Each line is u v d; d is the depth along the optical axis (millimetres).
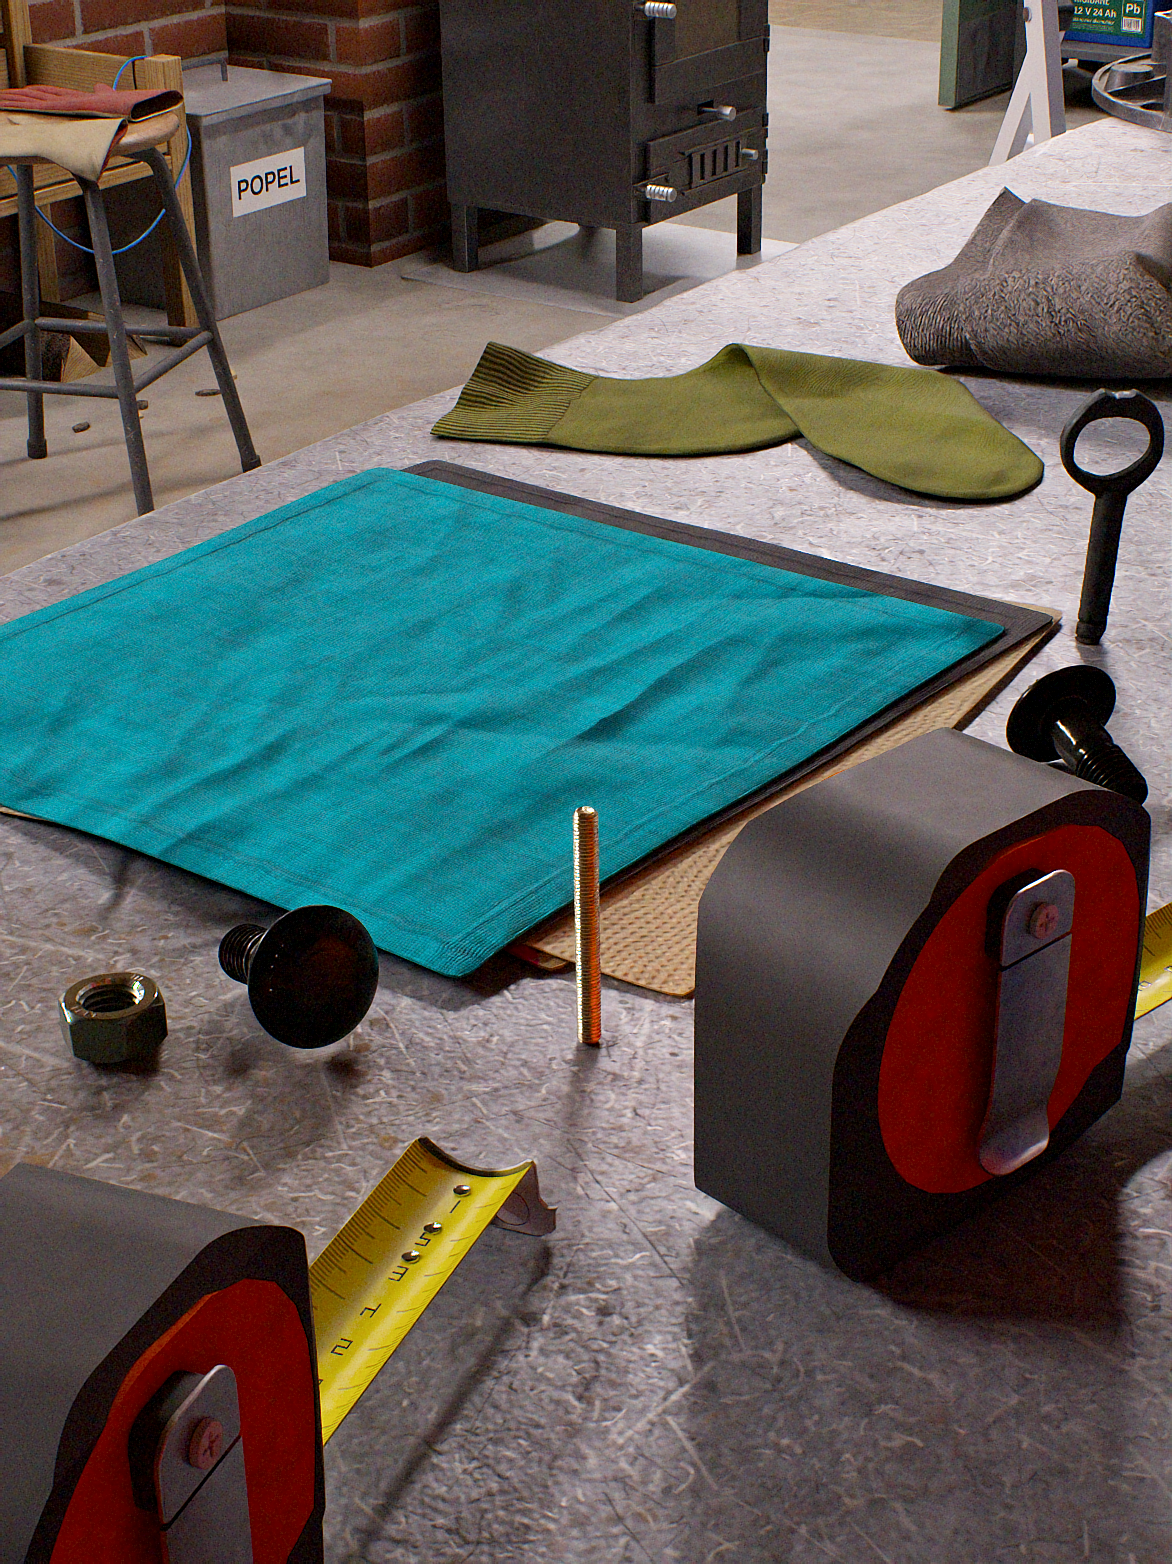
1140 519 747
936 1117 422
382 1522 381
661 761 599
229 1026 508
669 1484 387
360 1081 489
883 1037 404
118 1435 298
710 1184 438
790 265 1006
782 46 6151
